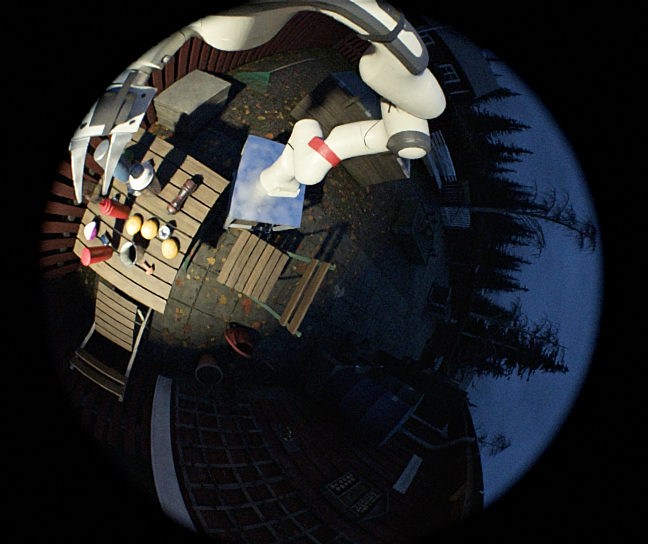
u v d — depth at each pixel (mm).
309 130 377
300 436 1062
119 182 214
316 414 1523
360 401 1277
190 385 962
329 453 925
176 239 457
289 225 816
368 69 87
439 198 3679
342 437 1216
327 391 1566
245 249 883
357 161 1525
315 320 1908
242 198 644
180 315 1026
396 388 1743
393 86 103
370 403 1221
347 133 330
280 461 680
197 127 675
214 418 811
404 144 238
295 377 1911
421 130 204
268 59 647
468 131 1675
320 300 1894
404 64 50
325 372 1691
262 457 657
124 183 230
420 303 4189
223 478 322
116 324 408
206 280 1136
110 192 194
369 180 1732
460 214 3632
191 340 1103
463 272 6040
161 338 916
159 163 318
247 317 1412
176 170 379
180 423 520
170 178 374
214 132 829
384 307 2835
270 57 636
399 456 959
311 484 525
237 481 354
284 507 247
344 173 1725
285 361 1766
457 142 2121
